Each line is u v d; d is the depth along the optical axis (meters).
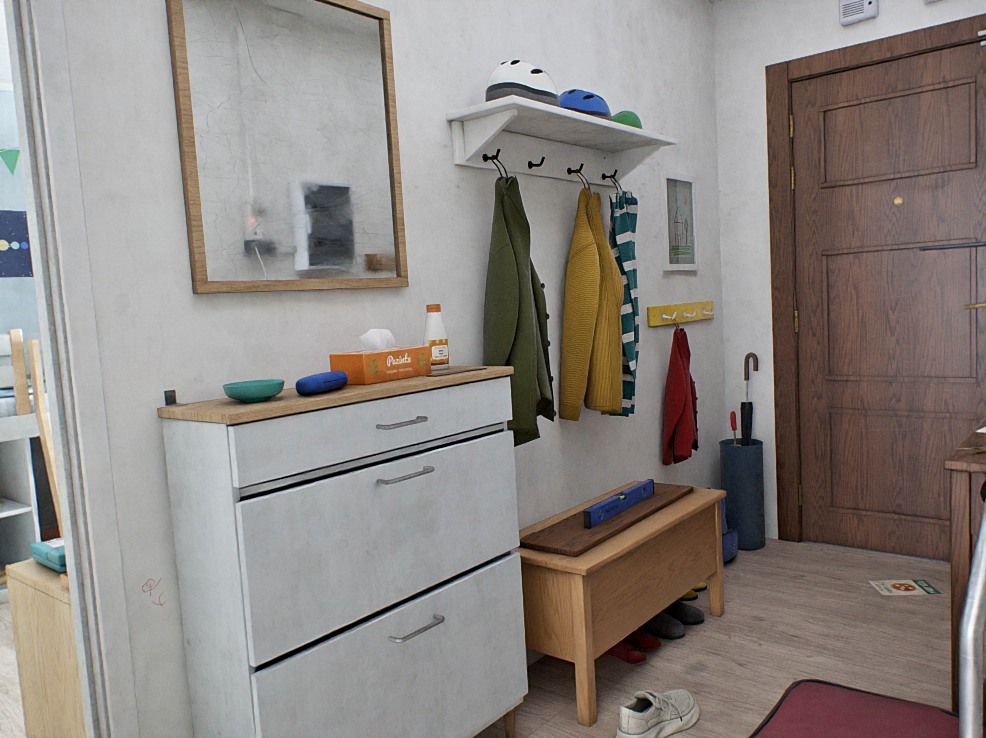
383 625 1.667
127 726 1.499
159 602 1.560
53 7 1.382
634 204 2.790
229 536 1.427
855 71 3.185
